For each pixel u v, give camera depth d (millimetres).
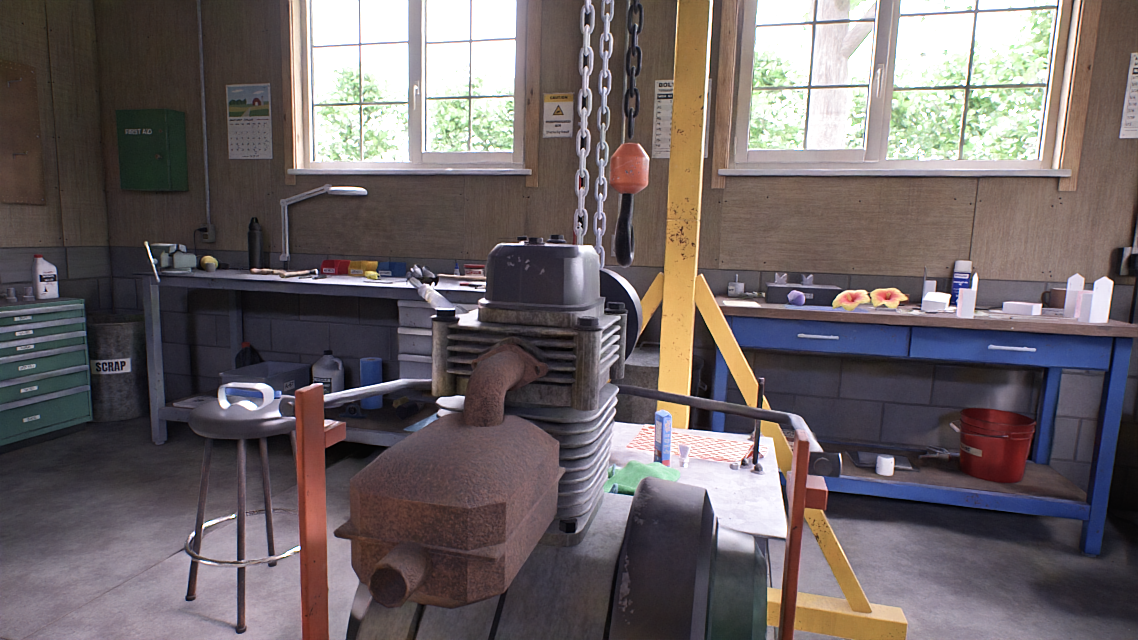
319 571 620
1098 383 3032
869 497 3145
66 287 4154
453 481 333
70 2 4062
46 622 2007
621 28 3378
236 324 4124
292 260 4063
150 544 2508
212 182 4141
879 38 3128
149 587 2213
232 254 4170
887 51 3127
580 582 466
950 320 2592
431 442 375
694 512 491
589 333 456
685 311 1800
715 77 3291
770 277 3346
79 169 4185
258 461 3415
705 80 1711
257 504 2891
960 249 3107
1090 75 2879
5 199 3753
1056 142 2996
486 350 469
